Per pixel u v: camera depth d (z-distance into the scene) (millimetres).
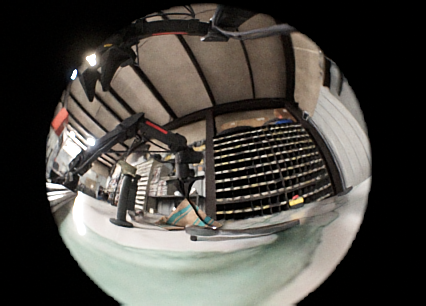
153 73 1425
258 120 1719
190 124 2879
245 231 137
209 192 1287
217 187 1202
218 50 980
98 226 57
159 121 3134
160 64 1220
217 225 288
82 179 2493
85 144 2531
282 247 62
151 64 1143
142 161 2118
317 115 836
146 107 2472
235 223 386
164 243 111
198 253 91
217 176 1251
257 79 1539
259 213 960
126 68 913
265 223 251
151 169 1790
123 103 1988
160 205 1670
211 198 1237
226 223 418
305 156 788
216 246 118
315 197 600
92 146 150
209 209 1174
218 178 1319
